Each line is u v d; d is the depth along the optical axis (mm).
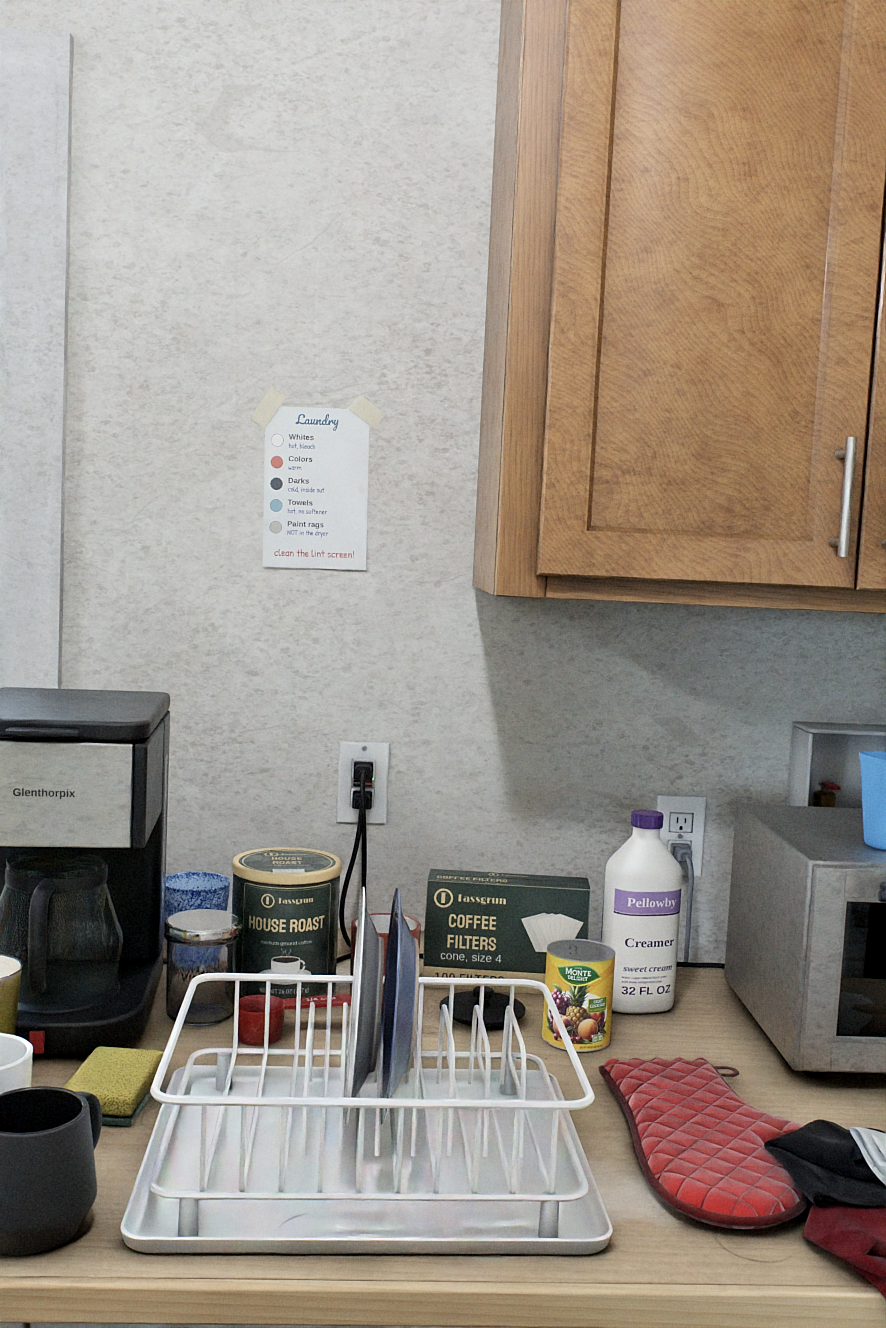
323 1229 979
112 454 1672
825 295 1363
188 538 1689
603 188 1333
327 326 1672
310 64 1639
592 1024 1353
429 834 1747
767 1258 974
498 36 1649
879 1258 941
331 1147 1112
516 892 1515
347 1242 945
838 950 1267
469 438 1697
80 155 1633
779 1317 930
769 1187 1029
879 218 1351
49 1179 920
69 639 1693
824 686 1758
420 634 1719
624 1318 923
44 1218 918
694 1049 1379
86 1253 937
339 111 1646
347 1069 1147
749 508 1377
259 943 1434
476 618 1721
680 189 1338
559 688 1737
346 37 1638
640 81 1327
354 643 1715
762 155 1339
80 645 1694
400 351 1681
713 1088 1215
